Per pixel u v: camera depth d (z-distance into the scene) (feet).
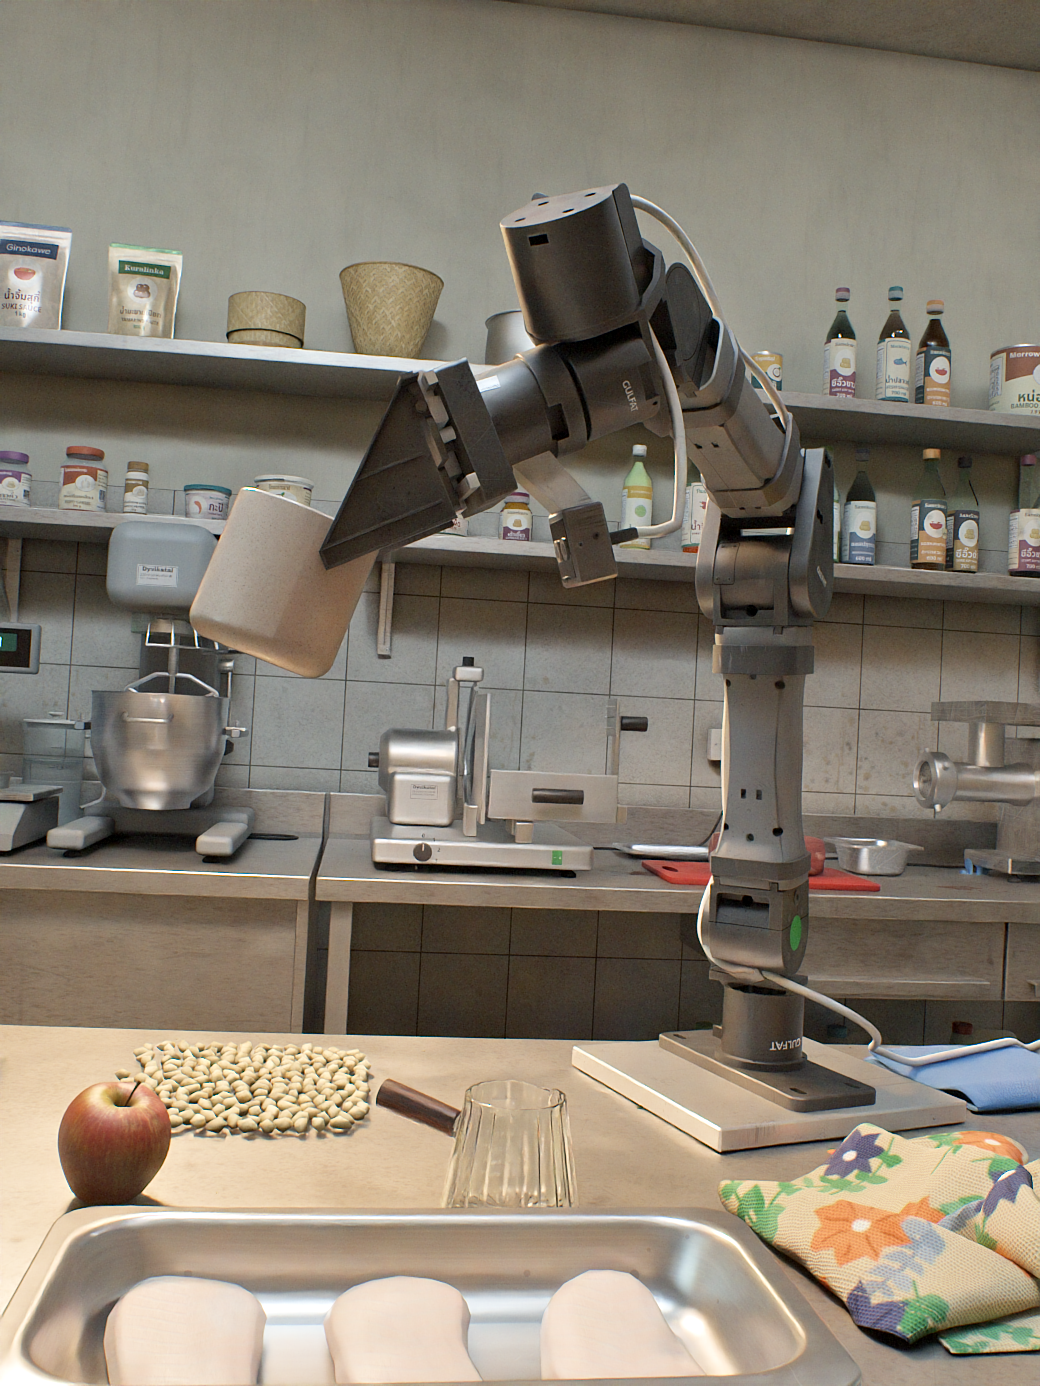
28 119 8.962
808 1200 2.135
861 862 8.352
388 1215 1.917
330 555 2.076
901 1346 1.836
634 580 9.443
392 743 8.169
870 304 9.724
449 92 9.349
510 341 8.581
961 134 9.853
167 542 7.192
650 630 9.450
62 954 6.832
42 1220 2.126
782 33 9.637
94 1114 2.164
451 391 2.065
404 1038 3.502
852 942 7.334
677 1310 1.890
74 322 8.974
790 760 2.988
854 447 9.682
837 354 9.155
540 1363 1.735
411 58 9.319
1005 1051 3.504
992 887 8.018
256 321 8.416
